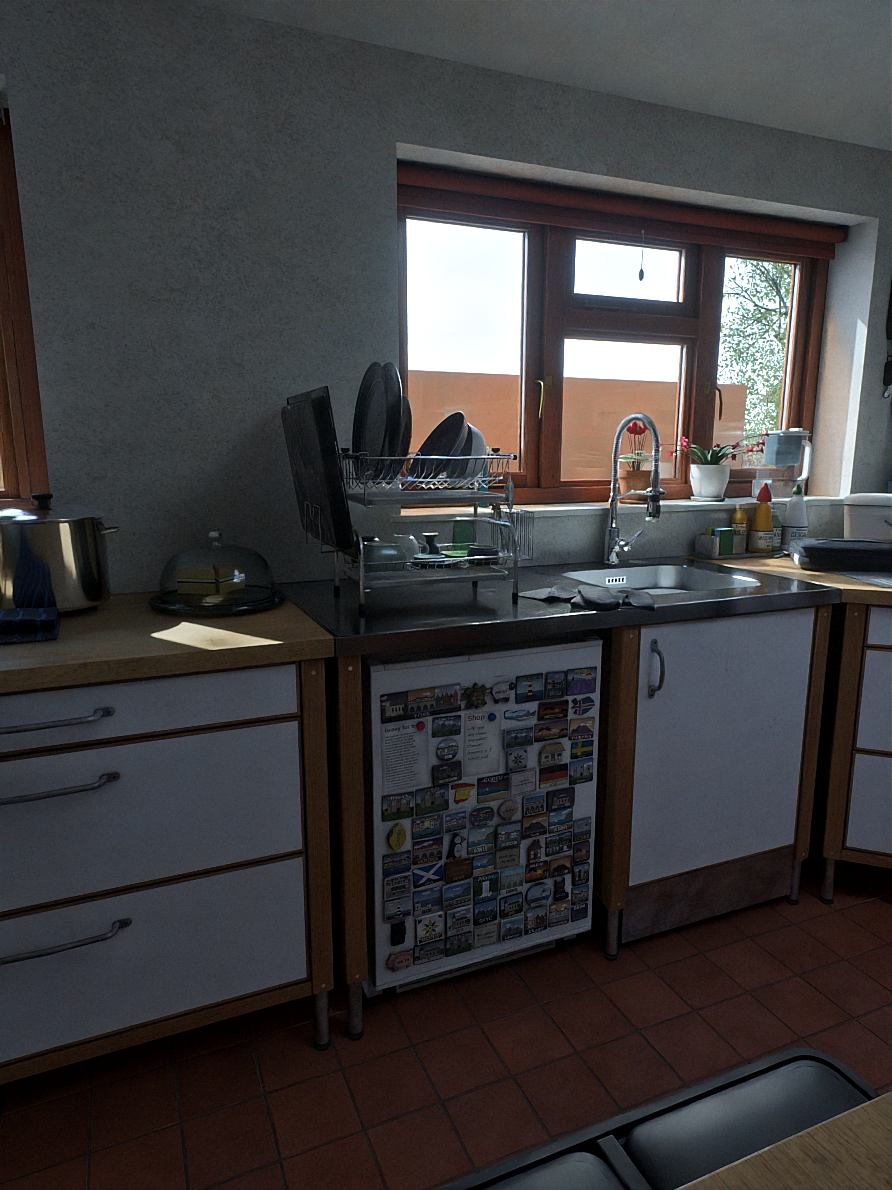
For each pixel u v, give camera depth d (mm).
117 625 1584
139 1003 1480
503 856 1785
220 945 1525
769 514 2605
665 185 2338
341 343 2038
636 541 2527
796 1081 793
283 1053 1652
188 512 1961
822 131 2511
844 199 2616
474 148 2088
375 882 1666
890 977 1897
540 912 1856
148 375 1870
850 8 2063
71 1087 1571
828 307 2896
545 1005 1792
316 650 1476
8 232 1870
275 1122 1487
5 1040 1395
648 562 2455
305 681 1491
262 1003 1580
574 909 1897
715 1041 1689
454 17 1917
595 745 1838
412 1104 1526
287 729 1501
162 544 1949
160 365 1876
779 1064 829
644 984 1863
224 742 1456
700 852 2003
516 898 1820
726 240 2617
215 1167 1398
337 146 1949
